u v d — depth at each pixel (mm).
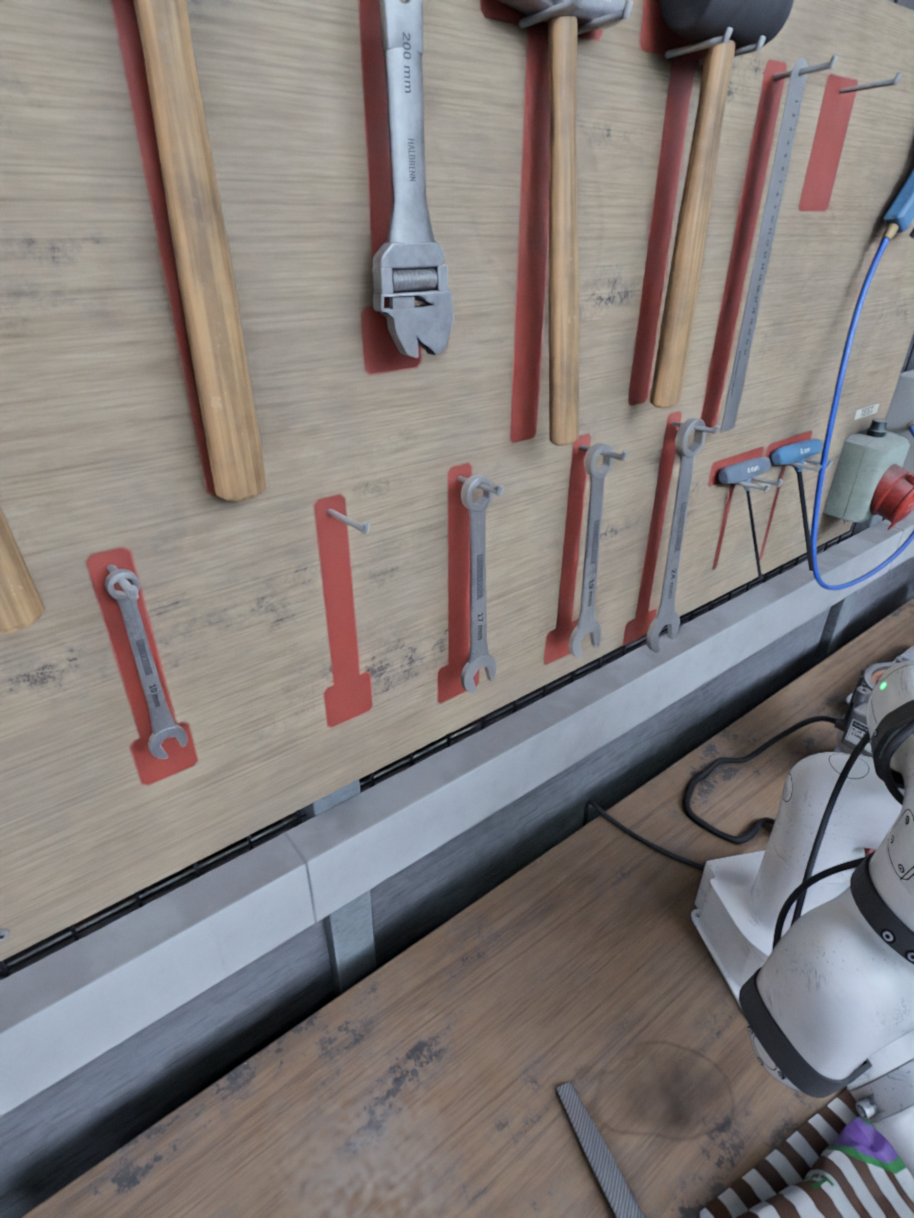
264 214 389
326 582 520
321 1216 548
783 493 941
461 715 693
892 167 778
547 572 685
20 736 423
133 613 409
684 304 585
